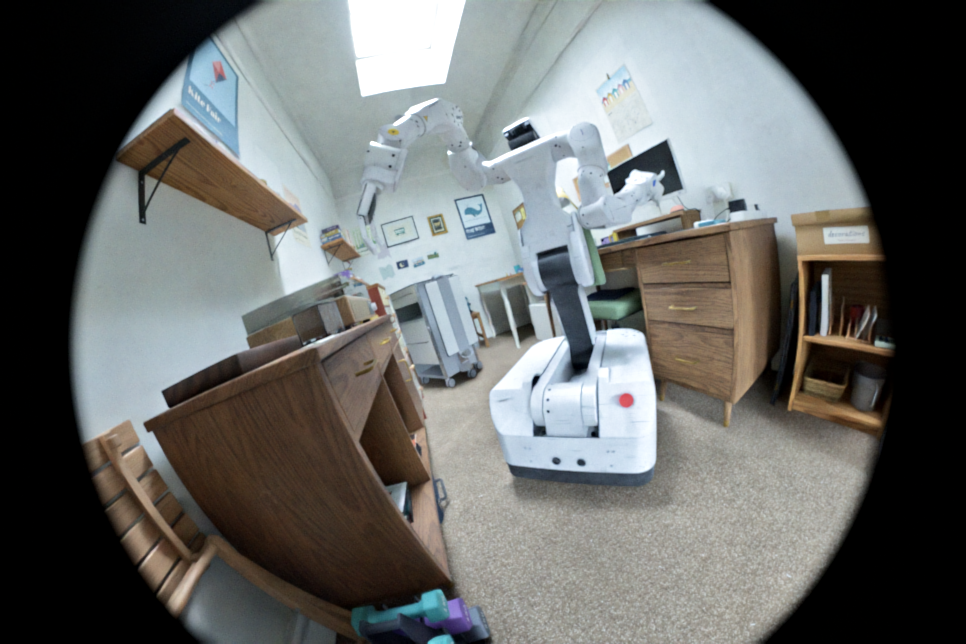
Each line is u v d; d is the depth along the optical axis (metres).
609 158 1.356
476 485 0.927
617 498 0.662
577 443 0.684
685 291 0.736
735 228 0.497
